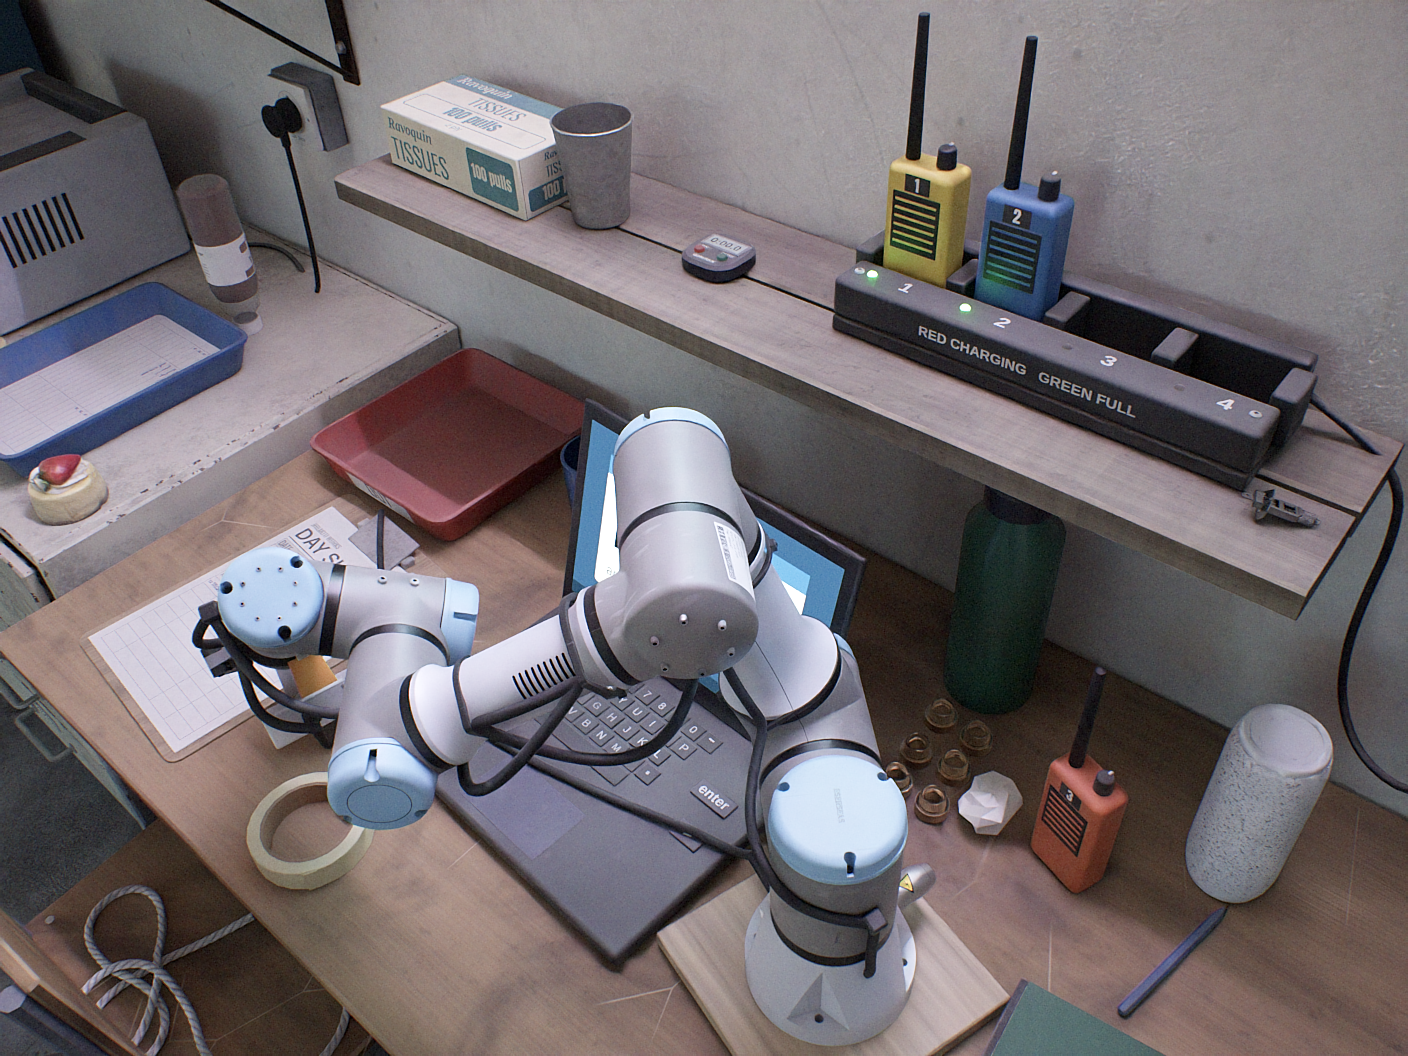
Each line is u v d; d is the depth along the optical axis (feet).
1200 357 2.775
